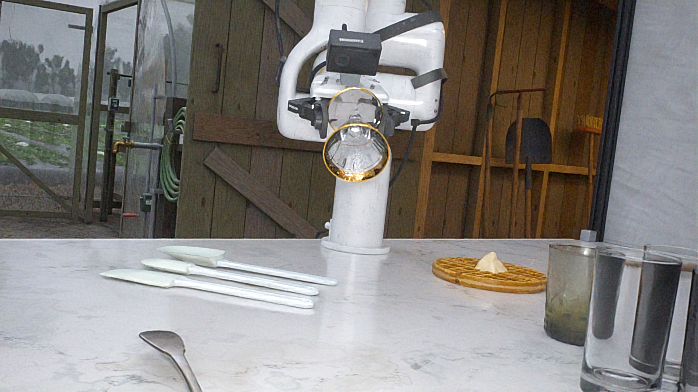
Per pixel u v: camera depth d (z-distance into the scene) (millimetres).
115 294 713
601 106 4336
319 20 1030
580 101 4246
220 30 2602
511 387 557
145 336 521
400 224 3133
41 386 459
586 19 4175
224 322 654
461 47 3567
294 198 2847
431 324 728
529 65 3911
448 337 685
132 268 843
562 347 693
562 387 570
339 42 831
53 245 932
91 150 6212
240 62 2657
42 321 598
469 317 777
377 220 1151
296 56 1020
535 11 3881
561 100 4131
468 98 3647
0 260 811
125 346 556
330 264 1010
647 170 1613
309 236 2882
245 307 717
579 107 4247
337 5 1016
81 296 692
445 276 976
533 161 3707
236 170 2684
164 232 3272
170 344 505
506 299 896
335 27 1017
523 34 3845
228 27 2616
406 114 857
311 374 537
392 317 740
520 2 3796
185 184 2609
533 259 1276
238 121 2662
